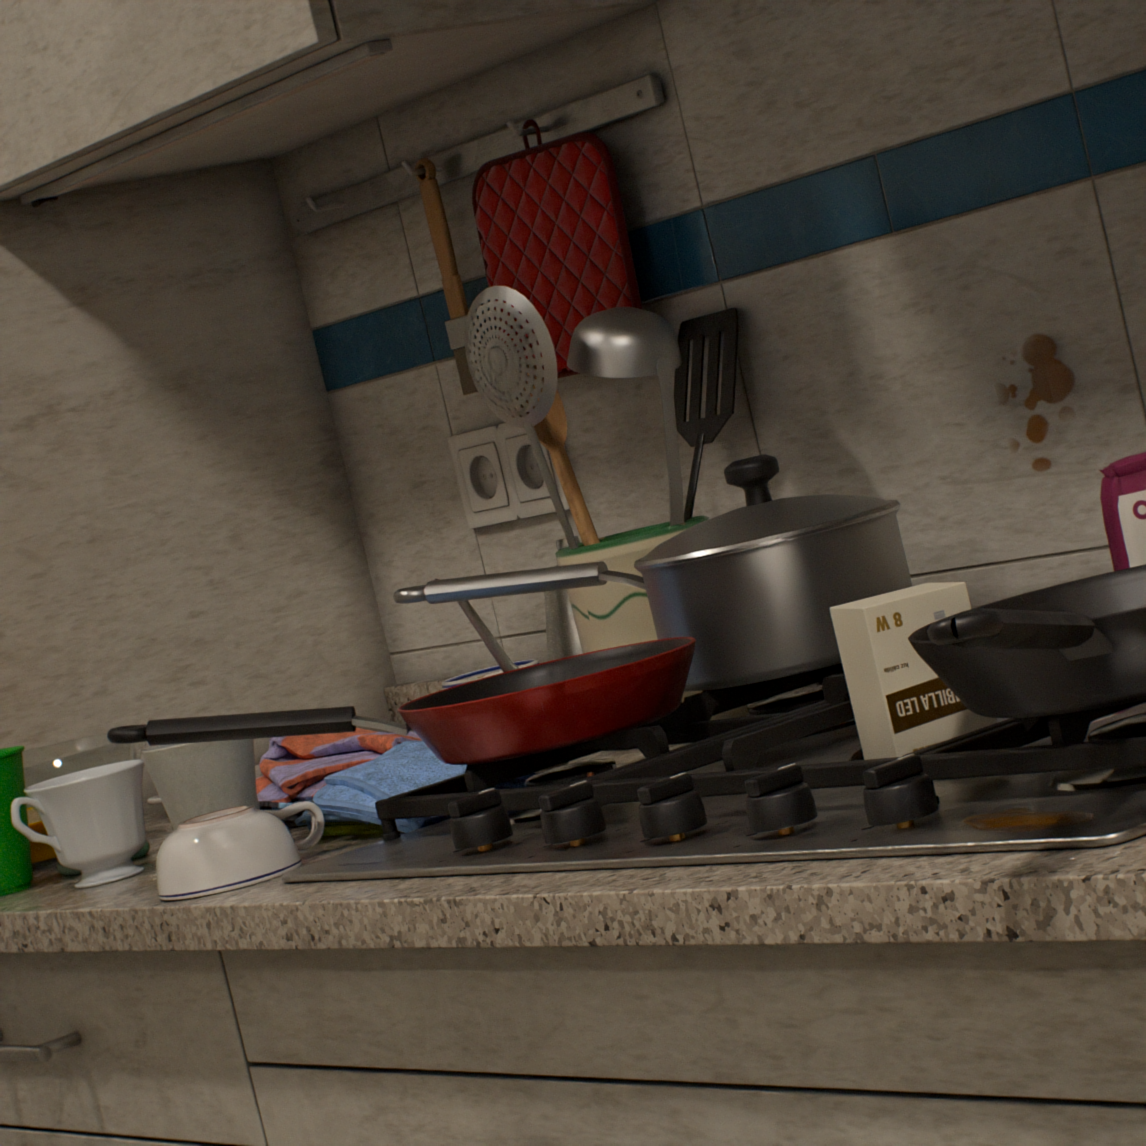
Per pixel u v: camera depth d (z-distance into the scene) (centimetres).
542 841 188.8
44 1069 234.0
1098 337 214.0
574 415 261.5
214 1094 214.0
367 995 195.6
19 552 269.8
